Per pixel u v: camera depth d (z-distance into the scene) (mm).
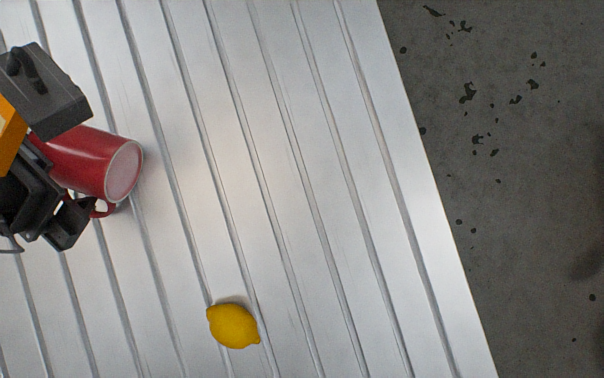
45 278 451
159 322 449
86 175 377
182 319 449
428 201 455
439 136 1234
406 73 1242
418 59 1243
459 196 1226
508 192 1227
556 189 1227
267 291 451
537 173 1229
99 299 450
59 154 375
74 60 461
